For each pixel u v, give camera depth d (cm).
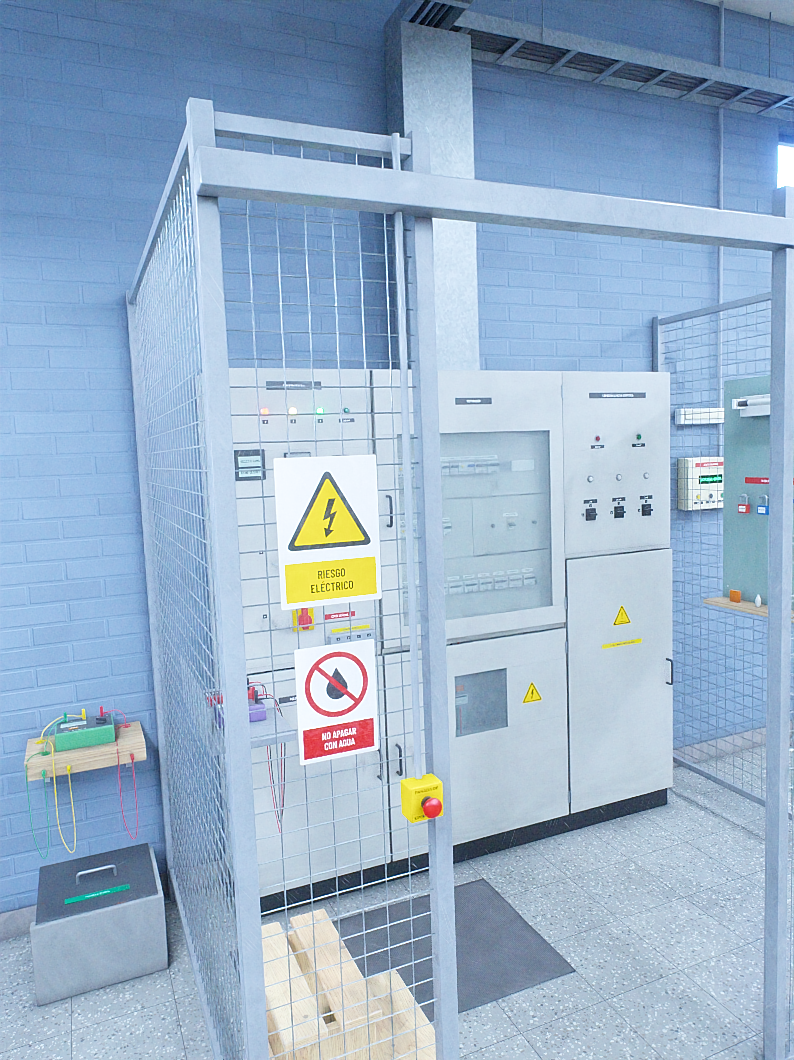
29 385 263.6
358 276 308.1
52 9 257.6
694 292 378.5
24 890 275.4
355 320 309.0
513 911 278.4
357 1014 165.2
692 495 355.7
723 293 386.1
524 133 333.4
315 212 299.0
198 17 276.3
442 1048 162.8
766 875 203.6
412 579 148.7
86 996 242.7
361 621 285.0
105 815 284.7
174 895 278.3
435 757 156.4
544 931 266.7
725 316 387.8
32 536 267.6
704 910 275.3
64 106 261.3
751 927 264.7
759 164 389.1
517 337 339.9
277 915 281.8
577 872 302.8
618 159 354.3
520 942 260.8
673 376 377.3
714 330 385.6
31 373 263.5
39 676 272.0
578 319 352.2
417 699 151.2
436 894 159.6
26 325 261.8
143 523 278.0
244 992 143.8
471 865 310.8
